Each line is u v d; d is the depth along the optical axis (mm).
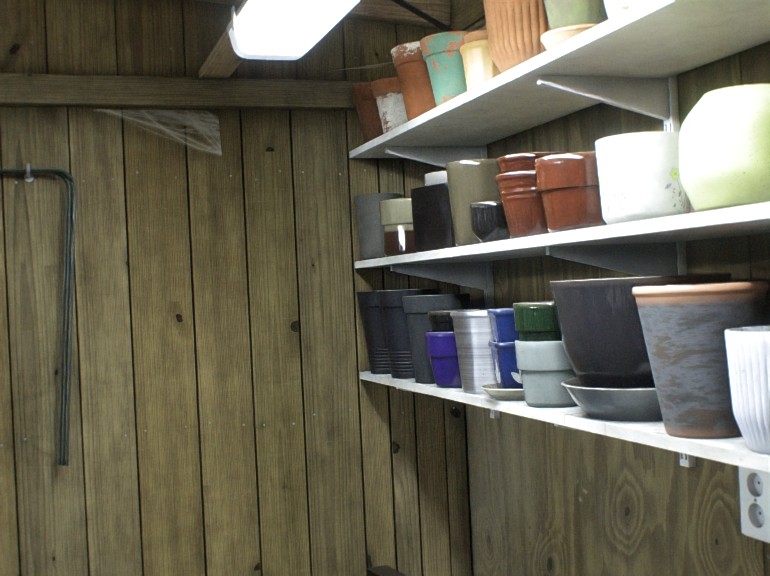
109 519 2443
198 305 2522
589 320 1481
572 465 2194
